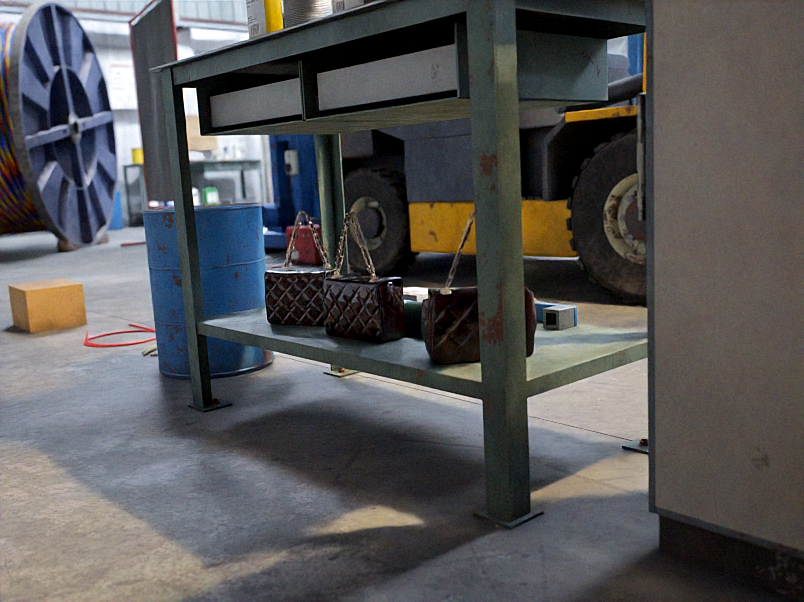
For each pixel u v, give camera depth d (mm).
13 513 1423
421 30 1562
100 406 2090
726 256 1005
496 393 1244
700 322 1044
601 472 1461
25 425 1957
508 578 1104
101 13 11102
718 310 1023
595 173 3112
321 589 1102
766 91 940
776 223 953
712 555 1092
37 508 1439
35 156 6960
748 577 1057
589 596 1047
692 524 1097
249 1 1657
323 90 1588
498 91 1163
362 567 1158
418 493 1412
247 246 2324
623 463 1499
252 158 12587
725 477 1050
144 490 1496
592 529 1237
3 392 2294
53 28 7330
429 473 1503
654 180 1063
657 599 1031
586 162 3137
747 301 994
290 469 1563
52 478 1585
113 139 8765
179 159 1904
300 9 1531
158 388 2243
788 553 1002
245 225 2313
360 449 1654
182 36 11543
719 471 1055
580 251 3210
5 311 3873
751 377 1004
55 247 8083
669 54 1022
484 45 1161
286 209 5734
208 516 1364
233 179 12401
